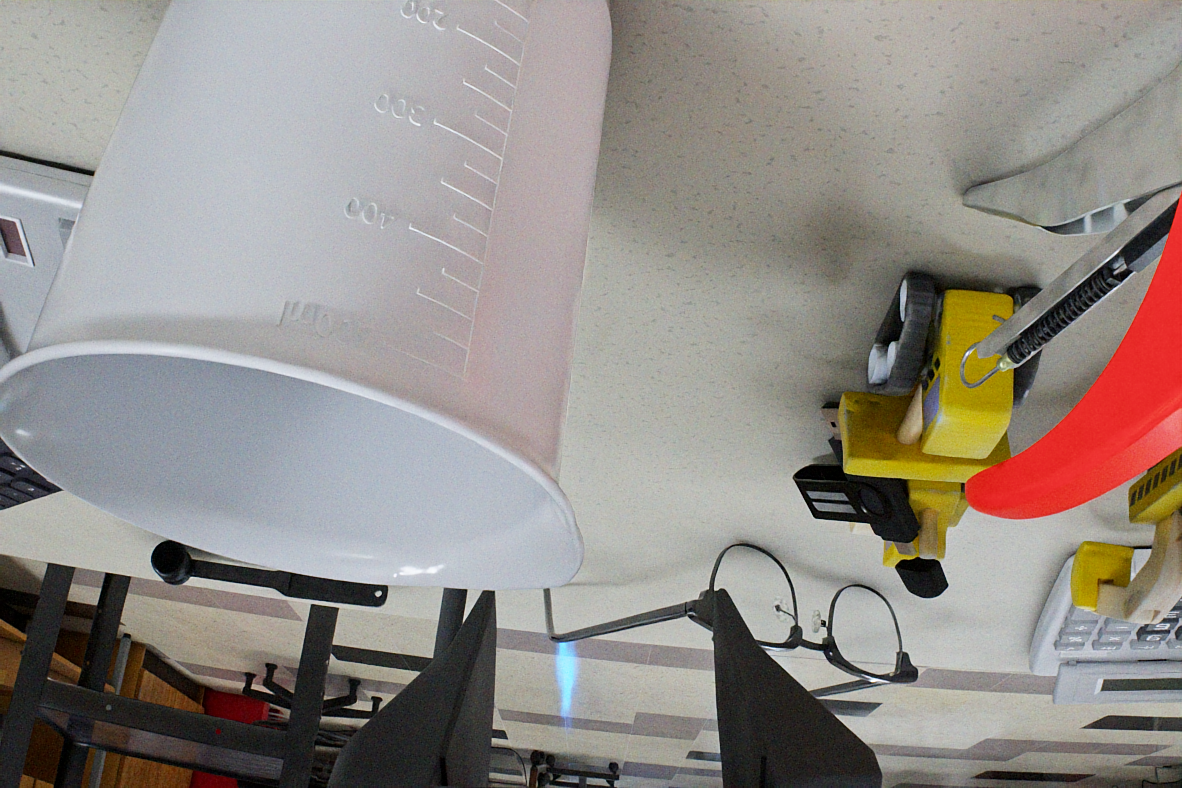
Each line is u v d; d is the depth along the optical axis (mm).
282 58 164
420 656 4257
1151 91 216
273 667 4751
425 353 153
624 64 243
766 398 375
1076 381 347
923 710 4369
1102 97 236
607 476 445
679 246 302
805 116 252
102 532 594
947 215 279
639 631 648
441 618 465
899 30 226
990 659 650
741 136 260
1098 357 333
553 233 182
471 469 218
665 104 253
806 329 334
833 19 225
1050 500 215
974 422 287
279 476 221
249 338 141
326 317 147
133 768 4654
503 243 169
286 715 6062
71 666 4093
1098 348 328
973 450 299
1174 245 198
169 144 160
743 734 235
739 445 409
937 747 5094
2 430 169
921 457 332
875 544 488
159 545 580
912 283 295
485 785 258
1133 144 217
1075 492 211
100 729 2151
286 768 2014
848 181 271
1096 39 222
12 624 4566
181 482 209
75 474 190
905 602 560
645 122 259
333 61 165
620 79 247
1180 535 352
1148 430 194
